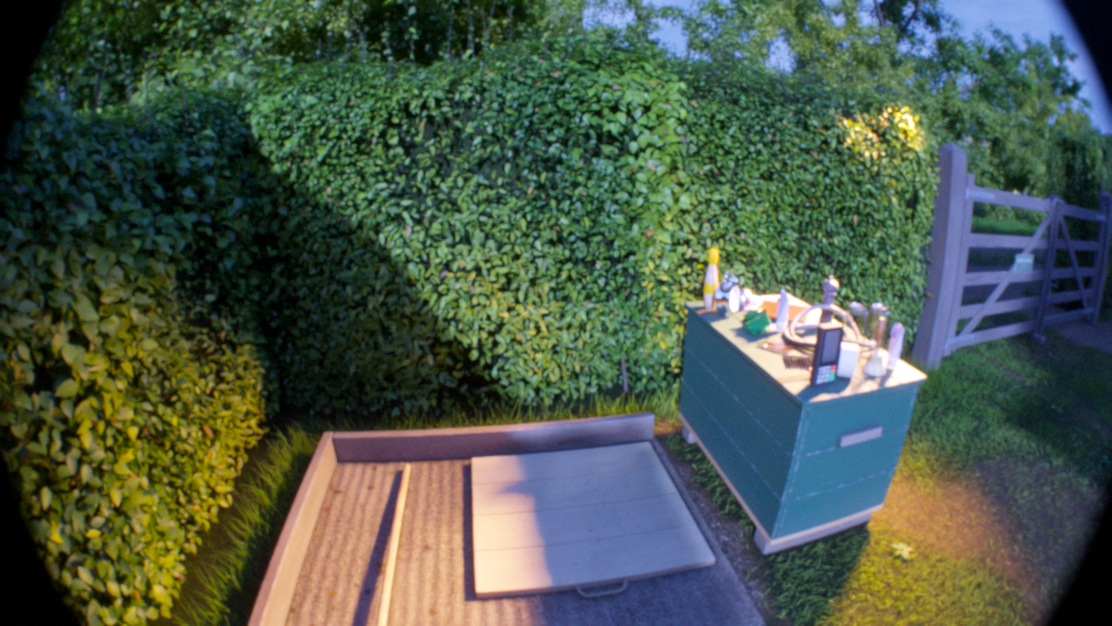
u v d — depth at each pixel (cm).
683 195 216.2
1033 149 1034.1
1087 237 308.7
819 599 117.4
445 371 235.4
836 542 140.1
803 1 852.4
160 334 129.2
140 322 102.8
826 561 132.8
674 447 203.7
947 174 222.4
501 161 208.7
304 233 188.9
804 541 142.6
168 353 122.1
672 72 238.7
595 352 236.1
